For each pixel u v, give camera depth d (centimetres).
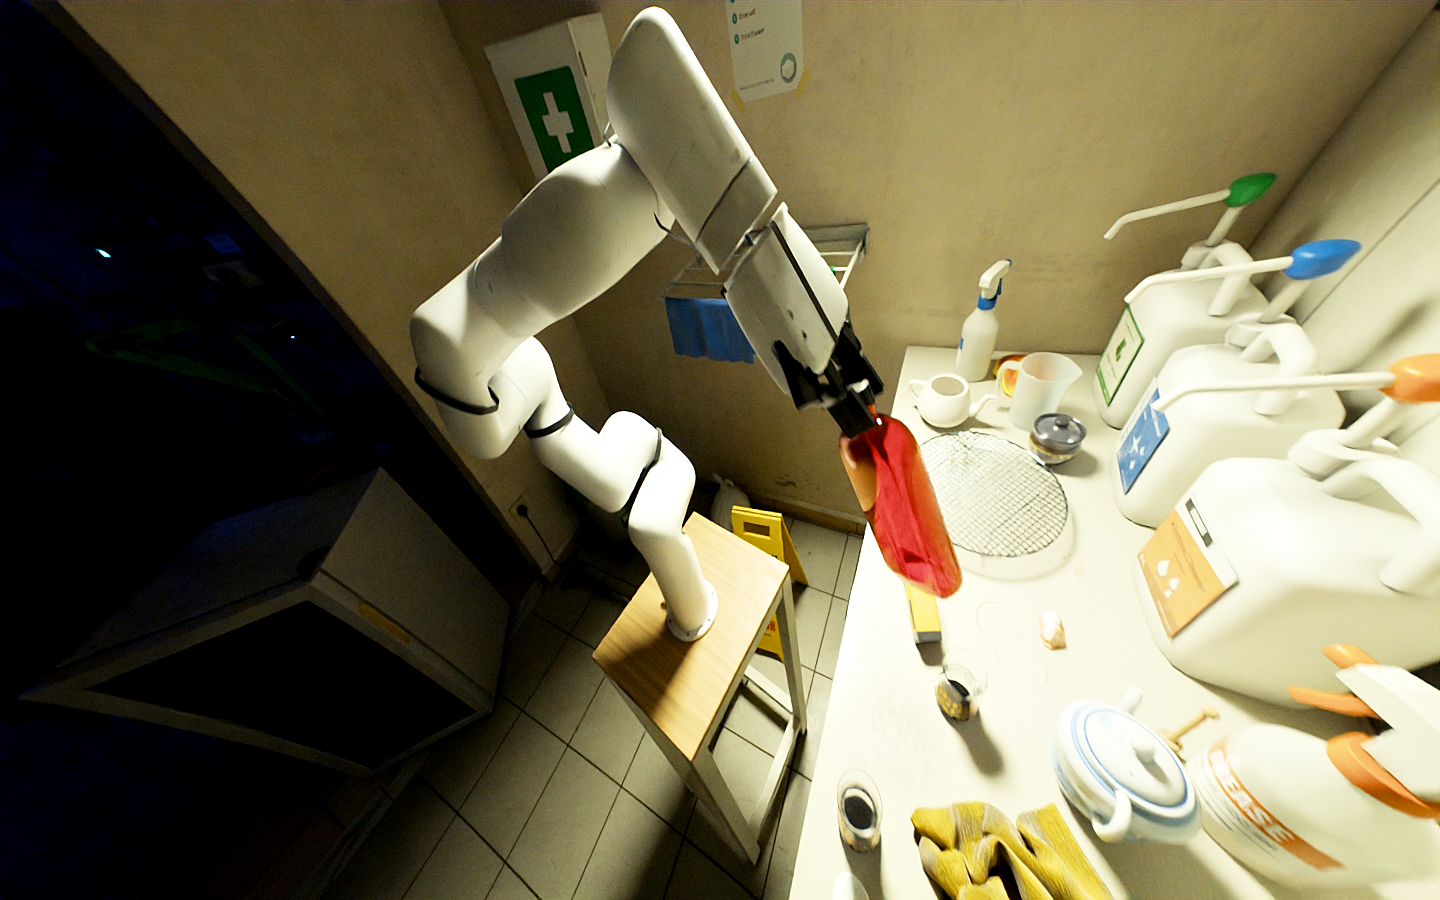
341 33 126.1
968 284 114.0
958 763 61.3
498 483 180.1
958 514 87.4
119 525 257.2
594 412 225.4
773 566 92.9
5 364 516.6
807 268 34.0
